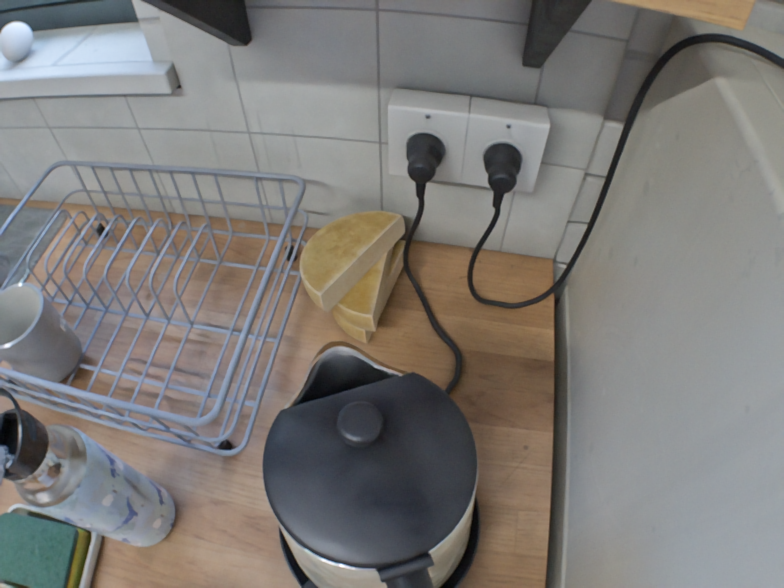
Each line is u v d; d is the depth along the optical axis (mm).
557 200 542
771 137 223
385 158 539
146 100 515
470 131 449
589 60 401
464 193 561
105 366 534
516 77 431
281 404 512
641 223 377
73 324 567
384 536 236
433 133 456
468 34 405
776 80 262
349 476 252
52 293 595
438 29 406
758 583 164
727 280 238
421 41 418
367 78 459
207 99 505
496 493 457
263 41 440
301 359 543
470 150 467
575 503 433
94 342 553
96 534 410
